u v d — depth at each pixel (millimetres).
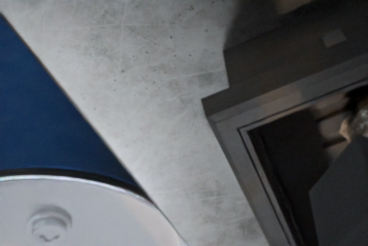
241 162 278
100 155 643
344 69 250
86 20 290
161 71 319
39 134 632
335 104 359
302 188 402
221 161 376
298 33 300
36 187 598
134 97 328
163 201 394
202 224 418
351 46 255
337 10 302
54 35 293
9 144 615
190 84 329
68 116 669
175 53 313
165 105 336
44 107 668
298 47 291
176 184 384
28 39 292
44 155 610
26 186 595
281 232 322
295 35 300
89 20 291
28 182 594
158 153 362
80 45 299
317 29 296
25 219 626
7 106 662
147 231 680
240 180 289
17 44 757
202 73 325
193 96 335
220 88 334
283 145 369
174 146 360
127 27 297
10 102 668
